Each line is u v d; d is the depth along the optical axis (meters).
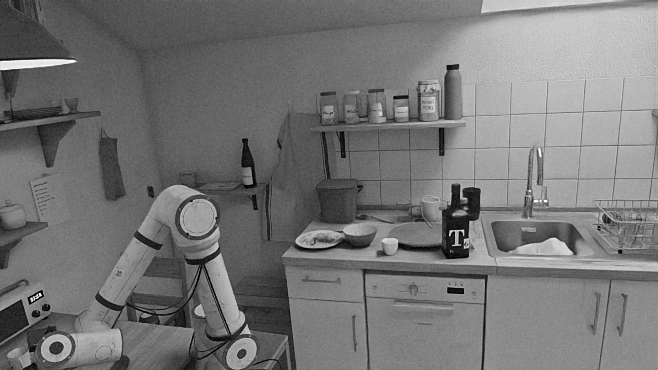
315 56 2.049
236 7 1.842
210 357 1.303
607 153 1.825
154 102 2.346
